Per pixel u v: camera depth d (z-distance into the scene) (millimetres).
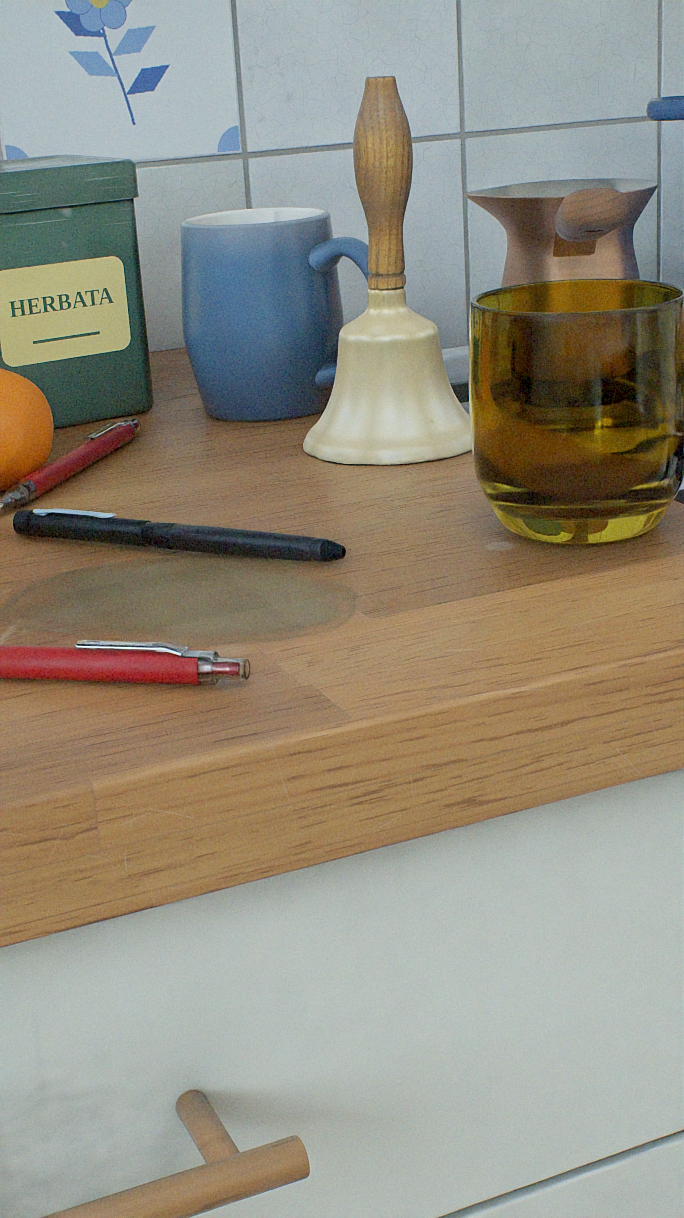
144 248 993
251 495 679
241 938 475
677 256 1147
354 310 1060
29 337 798
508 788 476
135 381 833
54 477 704
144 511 666
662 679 487
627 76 1092
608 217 712
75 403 819
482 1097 529
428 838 491
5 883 420
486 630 512
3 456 685
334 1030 497
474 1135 532
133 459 751
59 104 949
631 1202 570
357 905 488
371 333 715
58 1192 474
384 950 497
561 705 475
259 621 531
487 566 572
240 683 482
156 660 479
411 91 1034
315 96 1009
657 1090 560
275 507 660
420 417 718
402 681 476
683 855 534
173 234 998
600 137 1096
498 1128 535
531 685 469
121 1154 479
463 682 472
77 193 790
